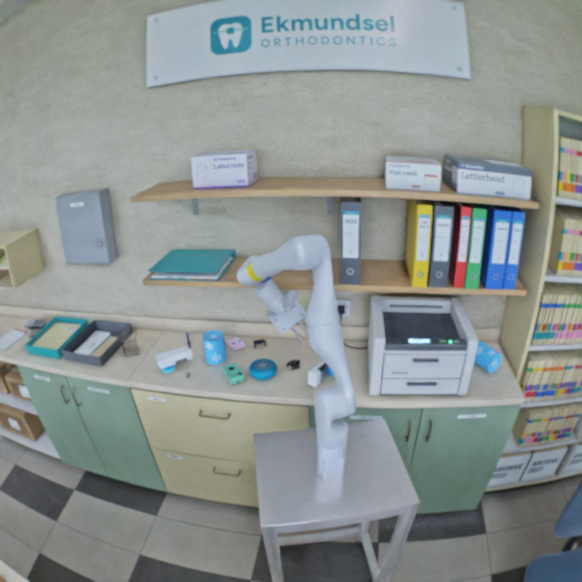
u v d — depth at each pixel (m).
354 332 1.960
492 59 1.365
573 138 1.419
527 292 1.537
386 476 1.202
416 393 1.545
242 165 1.493
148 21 1.450
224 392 1.632
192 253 1.842
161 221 1.874
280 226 1.814
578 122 1.264
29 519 1.702
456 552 1.644
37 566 1.376
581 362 1.542
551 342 1.526
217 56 1.509
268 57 1.492
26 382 1.859
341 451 1.168
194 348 1.940
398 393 1.554
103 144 1.745
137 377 1.717
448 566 1.569
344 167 1.671
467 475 1.692
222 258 1.765
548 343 1.529
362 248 1.806
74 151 1.773
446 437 1.600
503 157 1.542
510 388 1.536
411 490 1.135
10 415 2.179
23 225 1.989
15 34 1.475
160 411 1.743
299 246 1.080
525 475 1.881
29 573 1.294
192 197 1.506
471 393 1.541
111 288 2.068
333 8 1.365
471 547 1.651
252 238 1.853
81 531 1.741
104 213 1.816
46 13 1.426
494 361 1.633
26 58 1.553
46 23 1.458
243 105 1.611
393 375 1.523
